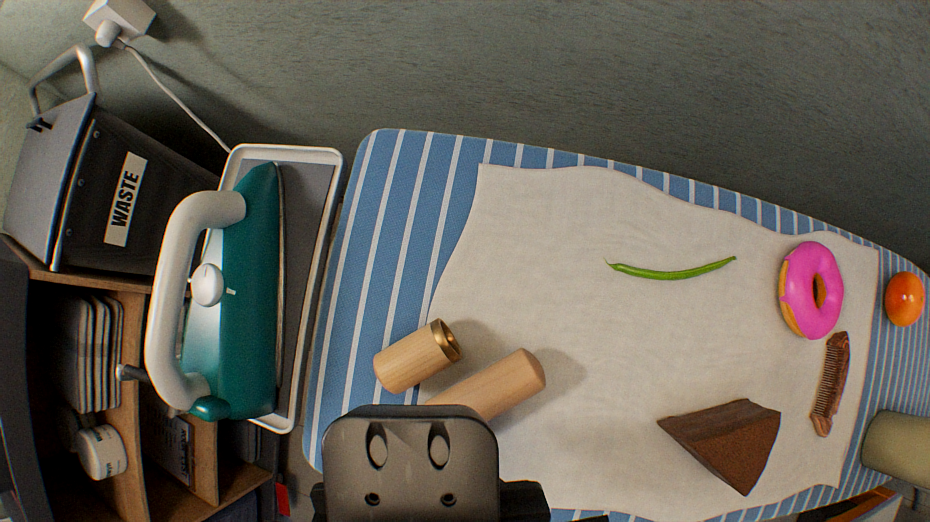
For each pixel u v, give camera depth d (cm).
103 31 23.1
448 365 29.6
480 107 50.8
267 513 99.3
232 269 29.9
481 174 34.3
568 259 32.6
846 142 29.0
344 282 34.3
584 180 33.3
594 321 31.7
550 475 30.1
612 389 30.7
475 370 32.1
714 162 48.5
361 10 32.6
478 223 33.7
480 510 8.3
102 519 39.8
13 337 21.5
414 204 34.7
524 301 32.4
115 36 25.2
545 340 31.9
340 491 8.1
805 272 26.4
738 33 23.5
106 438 42.9
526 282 32.7
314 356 33.7
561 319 32.0
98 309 44.0
